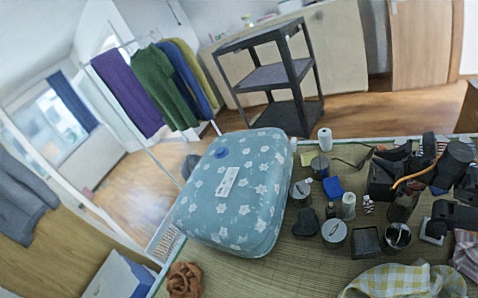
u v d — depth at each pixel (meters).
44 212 0.529
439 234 0.267
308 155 0.810
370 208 0.464
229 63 2.241
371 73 1.825
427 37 0.971
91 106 2.923
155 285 0.600
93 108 2.950
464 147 0.175
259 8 1.898
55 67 2.342
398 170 0.301
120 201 2.261
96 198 2.744
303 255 0.492
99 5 1.475
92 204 2.056
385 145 0.632
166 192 1.954
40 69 1.999
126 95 0.909
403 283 0.231
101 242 0.798
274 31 0.949
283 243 0.556
